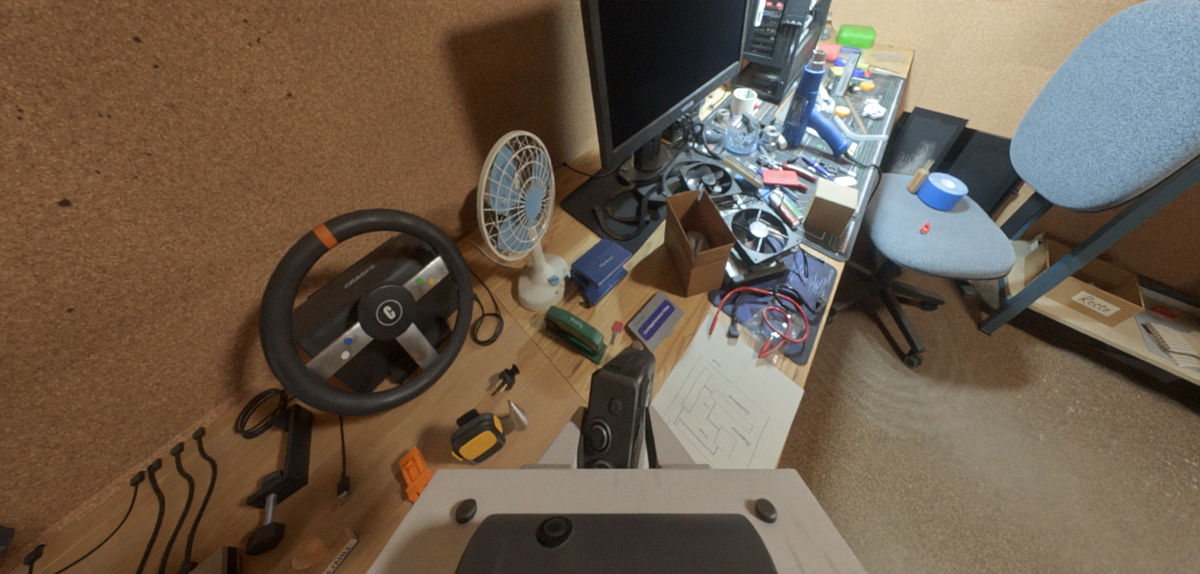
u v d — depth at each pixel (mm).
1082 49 953
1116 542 954
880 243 1166
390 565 75
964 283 1105
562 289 669
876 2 1503
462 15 630
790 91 1257
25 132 338
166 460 511
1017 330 1395
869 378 1296
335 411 432
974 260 1041
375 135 589
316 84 501
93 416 447
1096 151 907
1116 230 1012
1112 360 1294
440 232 510
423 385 521
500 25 697
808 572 73
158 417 500
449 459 492
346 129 552
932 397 1238
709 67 777
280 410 543
